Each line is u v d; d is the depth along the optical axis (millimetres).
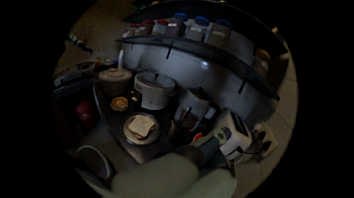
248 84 339
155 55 623
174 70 579
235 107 423
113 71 383
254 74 168
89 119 543
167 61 585
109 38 616
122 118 302
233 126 217
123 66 943
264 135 125
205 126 356
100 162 256
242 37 255
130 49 777
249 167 100
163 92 370
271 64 170
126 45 806
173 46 455
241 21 138
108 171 235
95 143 484
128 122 298
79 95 408
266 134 117
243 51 294
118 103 329
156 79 406
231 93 420
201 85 512
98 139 565
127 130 261
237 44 299
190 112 311
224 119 294
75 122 305
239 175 111
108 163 324
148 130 282
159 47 581
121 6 317
